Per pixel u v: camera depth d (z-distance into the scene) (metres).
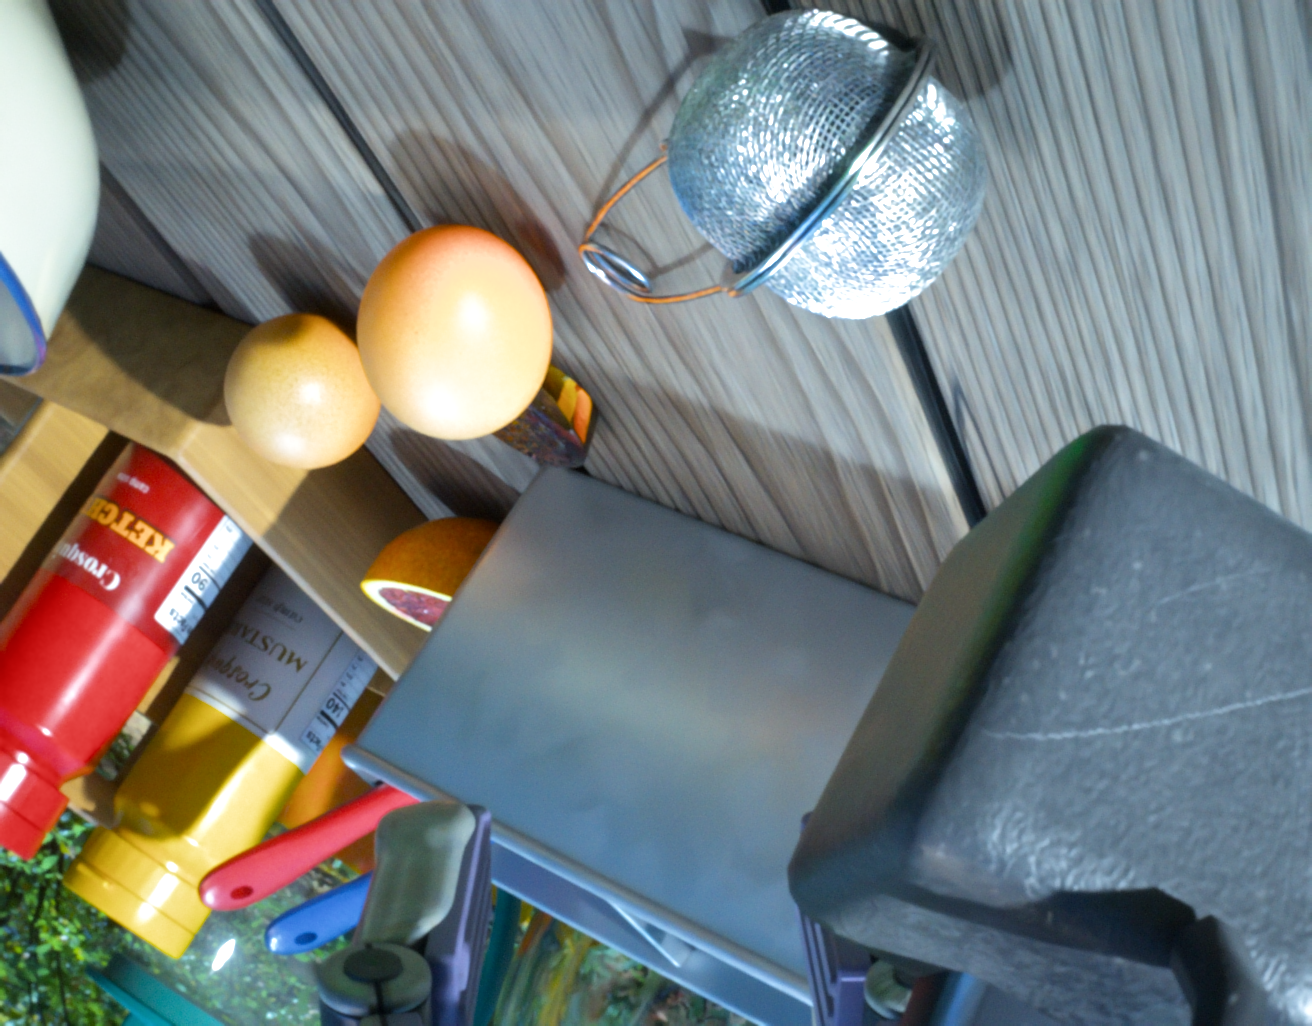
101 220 0.655
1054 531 0.094
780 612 0.552
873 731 0.105
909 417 0.444
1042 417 0.408
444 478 0.691
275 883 0.595
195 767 0.733
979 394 0.415
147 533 0.672
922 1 0.308
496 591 0.587
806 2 0.326
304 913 0.616
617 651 0.563
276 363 0.577
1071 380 0.387
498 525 0.691
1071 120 0.314
